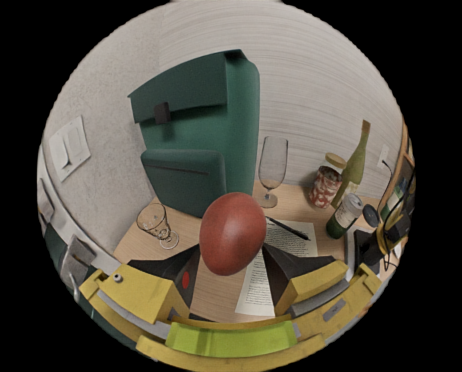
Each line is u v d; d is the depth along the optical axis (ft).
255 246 0.257
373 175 0.760
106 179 0.692
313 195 0.943
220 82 0.355
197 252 0.289
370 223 0.575
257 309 0.417
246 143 0.577
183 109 0.480
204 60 0.299
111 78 0.367
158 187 0.820
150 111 0.527
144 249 0.751
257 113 0.577
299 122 0.930
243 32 0.441
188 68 0.334
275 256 0.223
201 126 0.540
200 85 0.381
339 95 0.552
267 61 0.642
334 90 0.550
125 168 0.896
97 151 0.553
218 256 0.242
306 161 1.141
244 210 0.277
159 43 0.539
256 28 0.365
